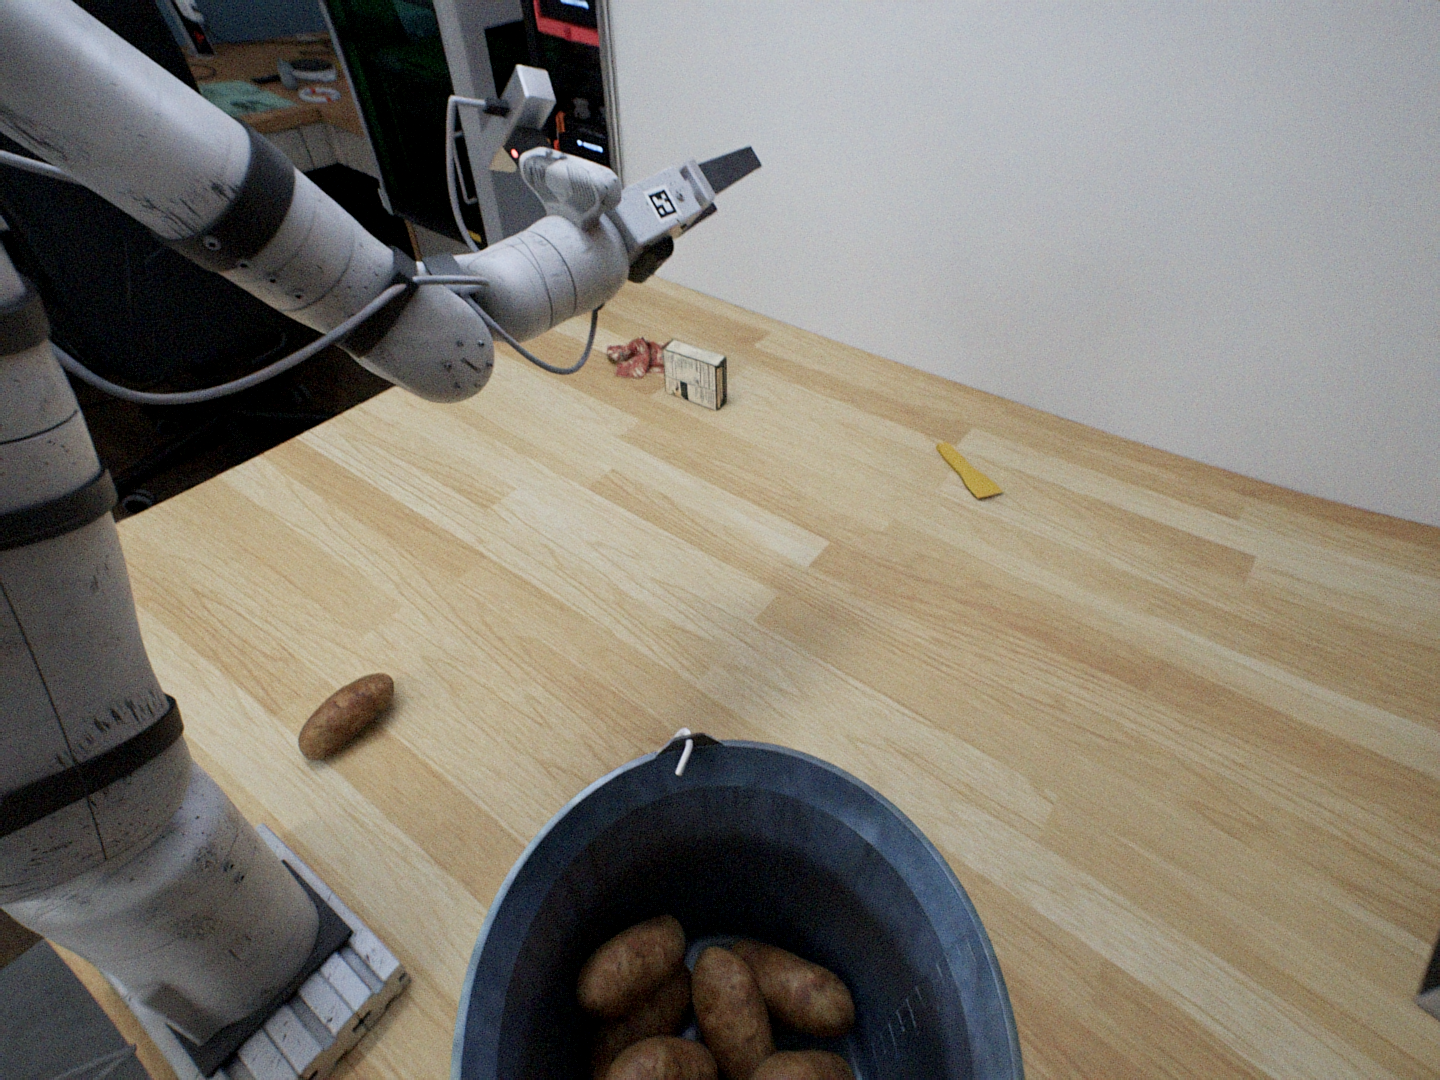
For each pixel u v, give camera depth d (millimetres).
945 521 1125
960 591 1027
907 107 1190
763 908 691
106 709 433
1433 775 859
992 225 1206
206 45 2671
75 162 384
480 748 863
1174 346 1150
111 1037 1408
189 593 1031
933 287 1315
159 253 1873
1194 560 1068
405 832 798
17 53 366
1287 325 1066
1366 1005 715
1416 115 932
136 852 486
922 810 811
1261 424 1143
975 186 1191
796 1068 574
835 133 1277
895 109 1202
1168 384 1182
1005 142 1136
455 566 1063
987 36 1086
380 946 686
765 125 1343
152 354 1957
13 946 1522
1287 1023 699
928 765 847
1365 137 952
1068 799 822
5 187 1692
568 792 825
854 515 1135
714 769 603
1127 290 1145
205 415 2350
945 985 528
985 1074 474
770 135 1347
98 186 392
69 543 388
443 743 868
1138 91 1024
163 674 941
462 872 768
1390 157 952
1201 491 1169
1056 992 699
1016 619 993
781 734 873
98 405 2681
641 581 1041
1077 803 819
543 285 581
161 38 1735
